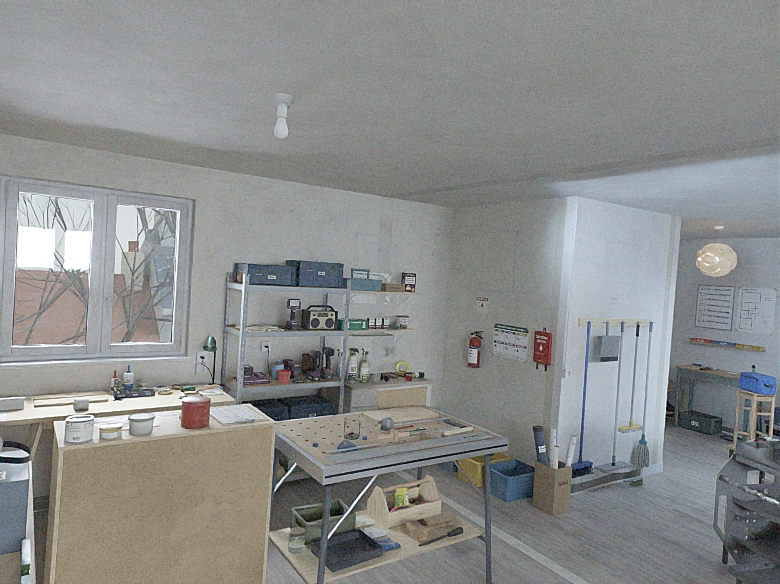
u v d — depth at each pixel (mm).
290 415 4345
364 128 2723
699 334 7340
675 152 2827
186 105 2544
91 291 3900
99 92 2448
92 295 3897
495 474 4456
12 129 3369
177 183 4114
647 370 5029
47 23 1753
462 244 5517
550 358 4534
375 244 5138
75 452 2186
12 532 1704
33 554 1703
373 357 5206
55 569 2179
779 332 6597
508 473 4723
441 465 5034
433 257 5541
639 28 1509
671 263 5258
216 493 2514
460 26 1554
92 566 2250
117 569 2303
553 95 2074
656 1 1366
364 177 4158
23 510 1715
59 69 2183
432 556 3460
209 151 3577
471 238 5409
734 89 1921
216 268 4316
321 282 4424
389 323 5286
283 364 4396
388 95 2192
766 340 6704
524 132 2610
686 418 7104
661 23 1475
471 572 3309
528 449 4714
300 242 4705
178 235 4203
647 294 5067
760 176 3292
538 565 3448
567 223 4459
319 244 4808
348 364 4656
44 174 3653
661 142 2651
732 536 2848
